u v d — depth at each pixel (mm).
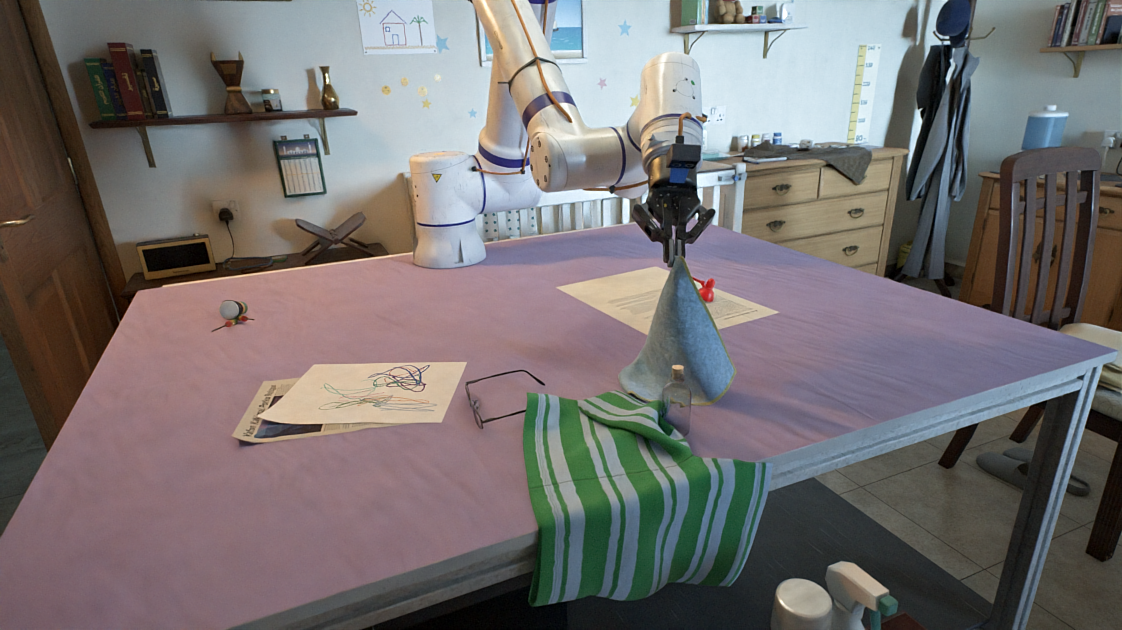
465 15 2739
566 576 758
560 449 883
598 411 949
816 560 1561
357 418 988
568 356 1180
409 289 1580
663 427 905
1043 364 1086
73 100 2314
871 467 2311
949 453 2267
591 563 774
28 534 766
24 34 2187
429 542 725
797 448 876
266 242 2713
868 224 3400
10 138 1878
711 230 2034
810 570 1531
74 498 828
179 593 668
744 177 2712
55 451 936
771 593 1469
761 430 921
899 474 2268
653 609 1436
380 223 2875
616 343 1228
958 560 1877
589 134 1095
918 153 3765
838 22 3508
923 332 1228
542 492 794
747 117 3471
